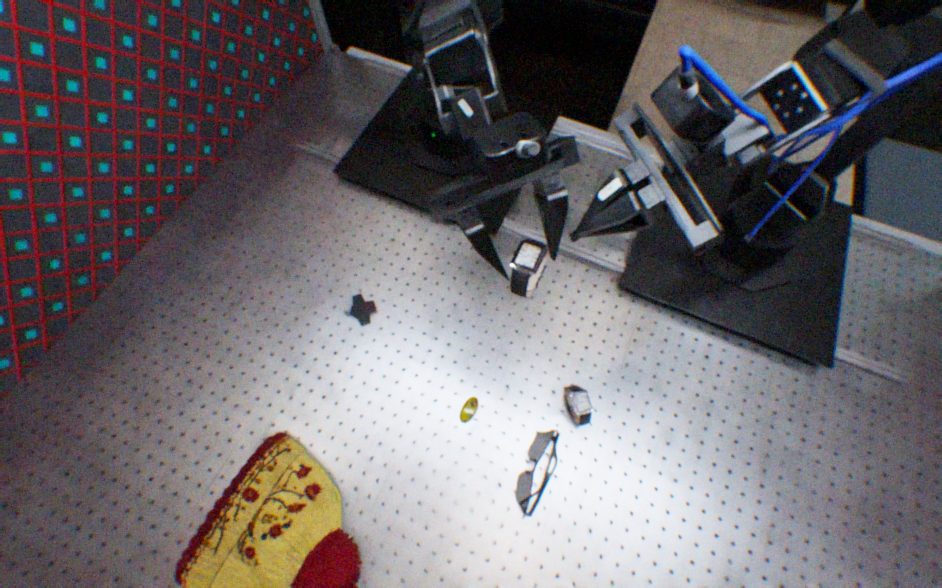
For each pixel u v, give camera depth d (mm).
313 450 695
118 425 710
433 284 820
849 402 731
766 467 688
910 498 670
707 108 282
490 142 311
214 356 760
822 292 787
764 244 733
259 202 897
